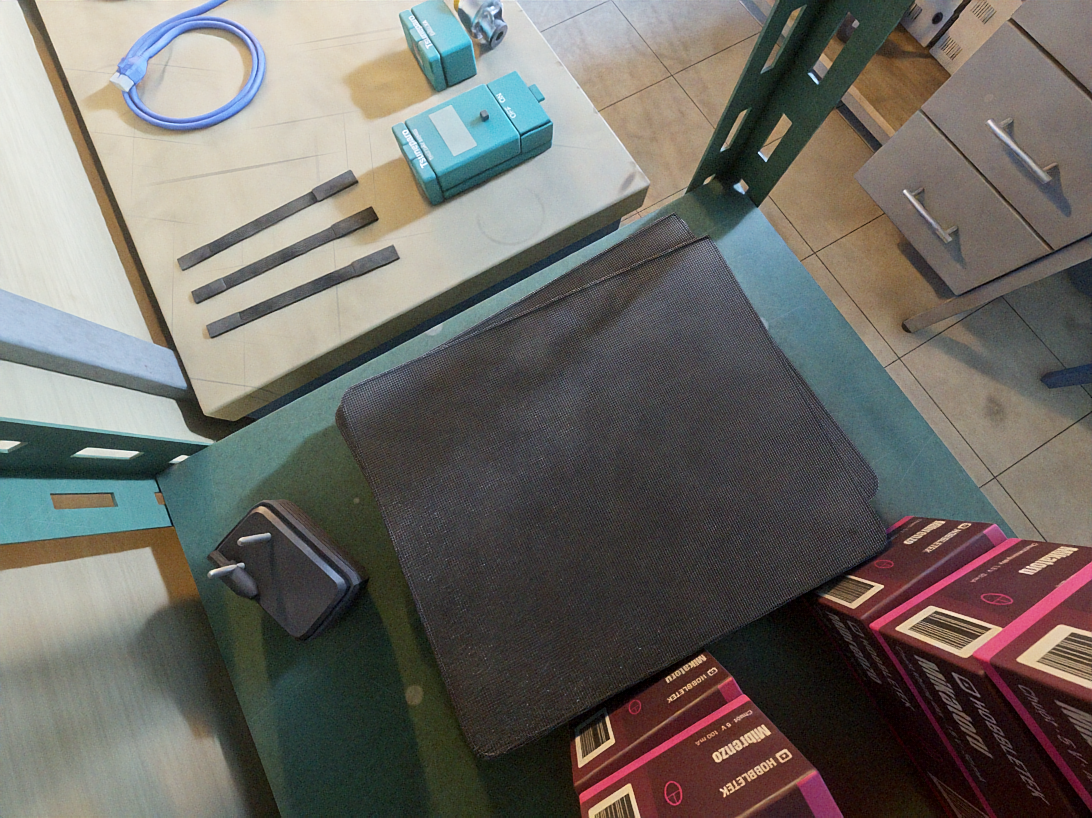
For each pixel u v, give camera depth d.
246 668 0.218
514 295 0.263
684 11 1.395
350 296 0.329
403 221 0.343
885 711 0.203
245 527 0.204
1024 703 0.122
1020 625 0.130
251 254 0.337
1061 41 0.661
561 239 0.355
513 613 0.202
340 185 0.348
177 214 0.345
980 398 1.105
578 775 0.169
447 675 0.196
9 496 0.172
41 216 0.292
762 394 0.225
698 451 0.219
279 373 0.315
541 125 0.351
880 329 1.148
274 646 0.220
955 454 1.073
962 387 1.111
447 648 0.198
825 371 0.251
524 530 0.209
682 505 0.213
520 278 0.399
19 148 0.307
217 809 0.200
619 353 0.228
